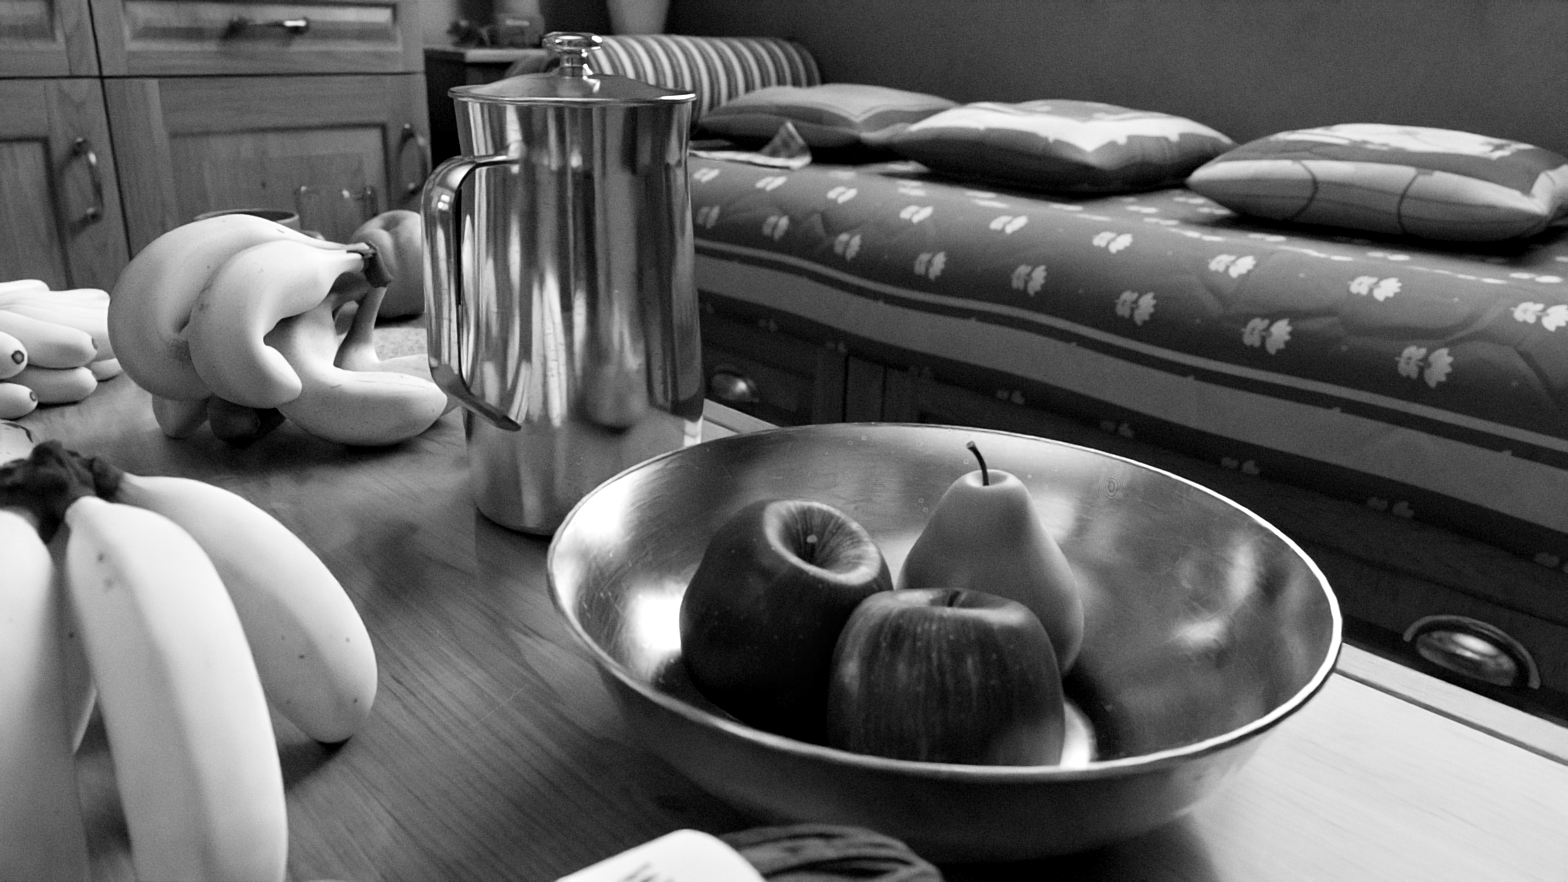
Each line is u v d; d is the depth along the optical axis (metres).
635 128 0.478
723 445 0.454
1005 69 2.045
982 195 1.528
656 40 2.009
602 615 0.378
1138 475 0.437
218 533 0.330
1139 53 1.854
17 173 1.570
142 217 1.685
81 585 0.278
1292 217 1.296
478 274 0.501
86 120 1.606
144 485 0.326
